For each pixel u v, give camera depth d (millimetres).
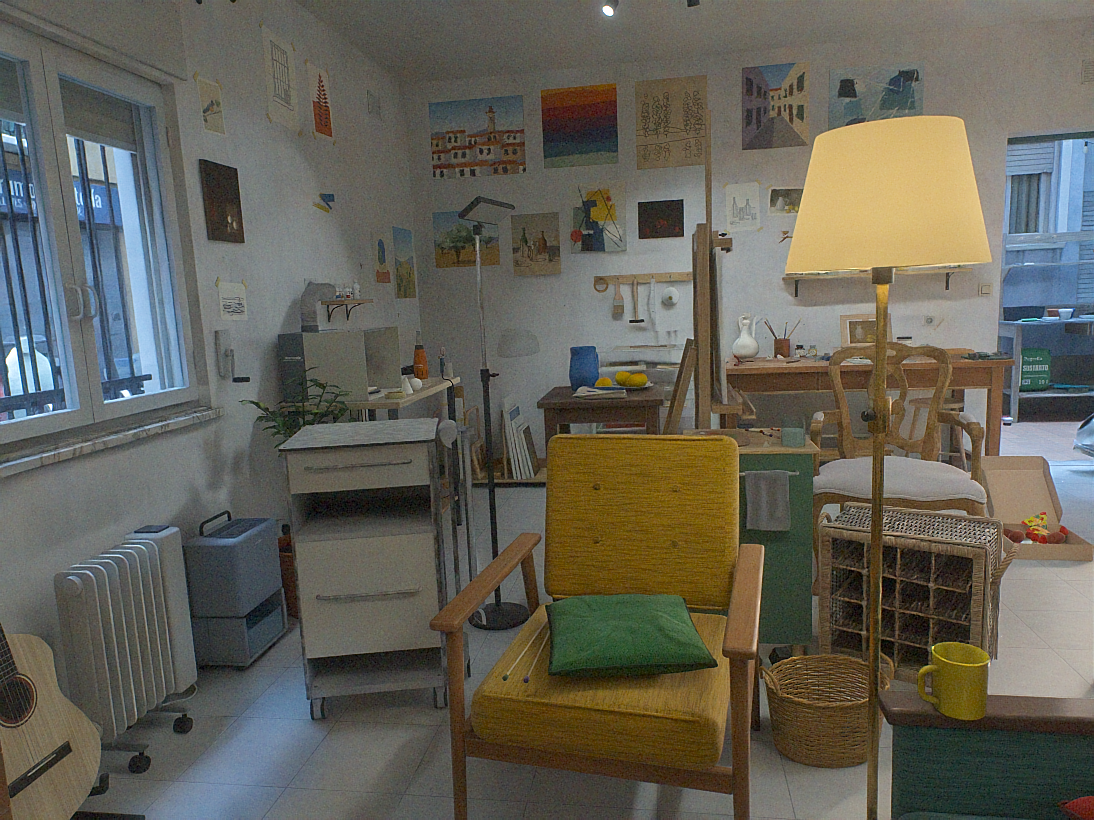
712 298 3247
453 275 5495
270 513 3467
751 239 5137
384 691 2602
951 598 2563
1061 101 4730
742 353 5031
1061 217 6875
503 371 5549
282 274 3618
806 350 5195
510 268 5422
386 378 3889
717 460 2120
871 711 1638
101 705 2171
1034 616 2950
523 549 2142
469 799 2023
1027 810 1274
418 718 2425
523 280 5421
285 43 3696
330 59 4190
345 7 3919
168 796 2100
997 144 4821
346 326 4319
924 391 5119
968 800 1287
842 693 2459
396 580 2370
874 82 4856
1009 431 6397
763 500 2551
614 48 4771
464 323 5538
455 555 2529
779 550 2628
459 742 1765
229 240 3156
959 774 1283
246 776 2171
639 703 1640
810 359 4918
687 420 5396
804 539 2608
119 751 2328
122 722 2222
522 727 1685
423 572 2374
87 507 2392
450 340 5574
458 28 4292
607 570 2185
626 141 5163
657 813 1936
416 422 2628
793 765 2104
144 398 2687
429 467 2320
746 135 5023
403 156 5314
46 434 2306
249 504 3297
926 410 5136
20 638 1888
